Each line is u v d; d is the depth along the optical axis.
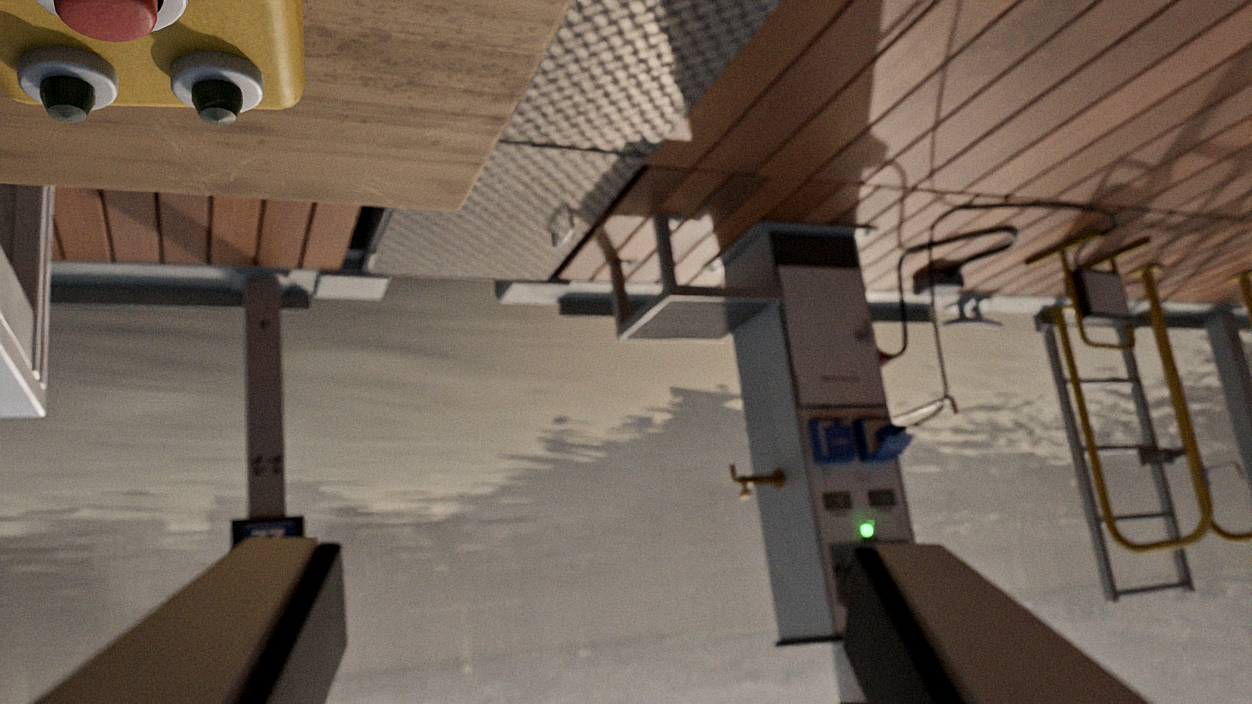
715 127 1.973
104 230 2.097
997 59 1.855
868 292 3.099
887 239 2.681
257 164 0.321
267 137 0.306
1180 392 3.088
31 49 0.189
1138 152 2.330
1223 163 2.448
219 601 0.074
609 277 2.705
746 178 2.213
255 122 0.297
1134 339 2.944
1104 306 2.873
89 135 0.293
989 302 3.324
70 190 1.915
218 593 0.075
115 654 0.066
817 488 2.337
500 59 0.280
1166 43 1.866
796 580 2.375
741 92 1.858
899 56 1.804
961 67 1.868
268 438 2.309
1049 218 2.674
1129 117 2.148
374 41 0.266
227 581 0.077
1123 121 2.163
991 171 2.343
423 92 0.292
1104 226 2.783
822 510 2.325
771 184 2.260
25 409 0.586
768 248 2.484
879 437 2.372
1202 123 2.218
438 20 0.260
